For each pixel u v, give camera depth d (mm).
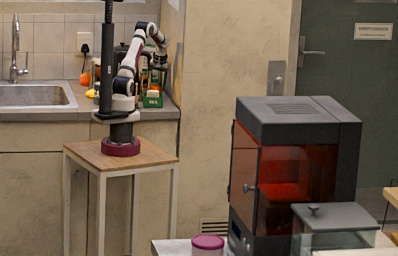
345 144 3332
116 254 5333
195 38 5129
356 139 3335
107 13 4634
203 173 5328
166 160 4816
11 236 5188
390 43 6163
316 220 3113
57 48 5561
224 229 5434
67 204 5027
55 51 5563
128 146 4825
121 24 5600
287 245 3384
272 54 5236
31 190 5147
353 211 3198
